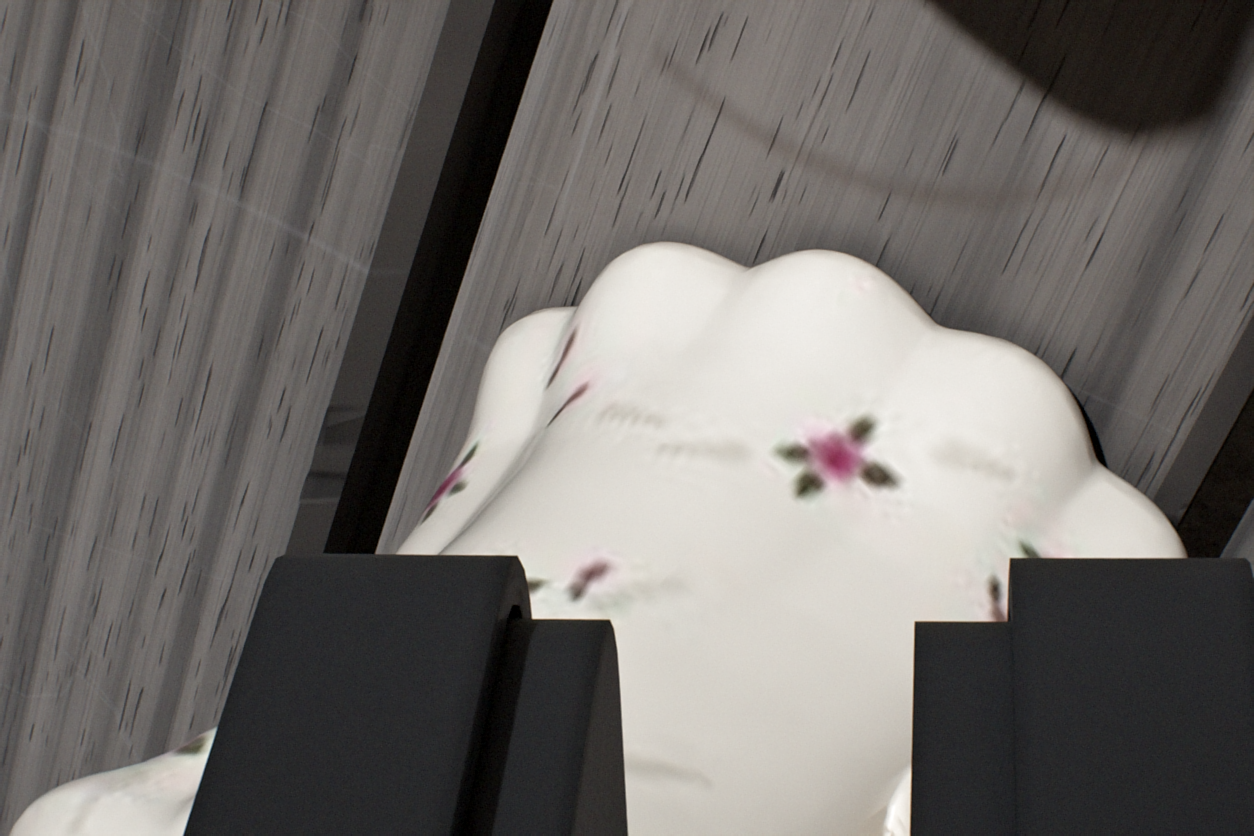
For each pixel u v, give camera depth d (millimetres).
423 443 341
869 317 294
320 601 70
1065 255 291
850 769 267
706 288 302
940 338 295
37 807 265
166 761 262
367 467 359
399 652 68
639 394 294
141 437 361
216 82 327
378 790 64
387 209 326
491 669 68
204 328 347
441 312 352
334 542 364
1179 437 296
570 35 302
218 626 372
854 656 274
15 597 387
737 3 292
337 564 71
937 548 284
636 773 257
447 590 70
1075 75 280
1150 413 296
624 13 298
